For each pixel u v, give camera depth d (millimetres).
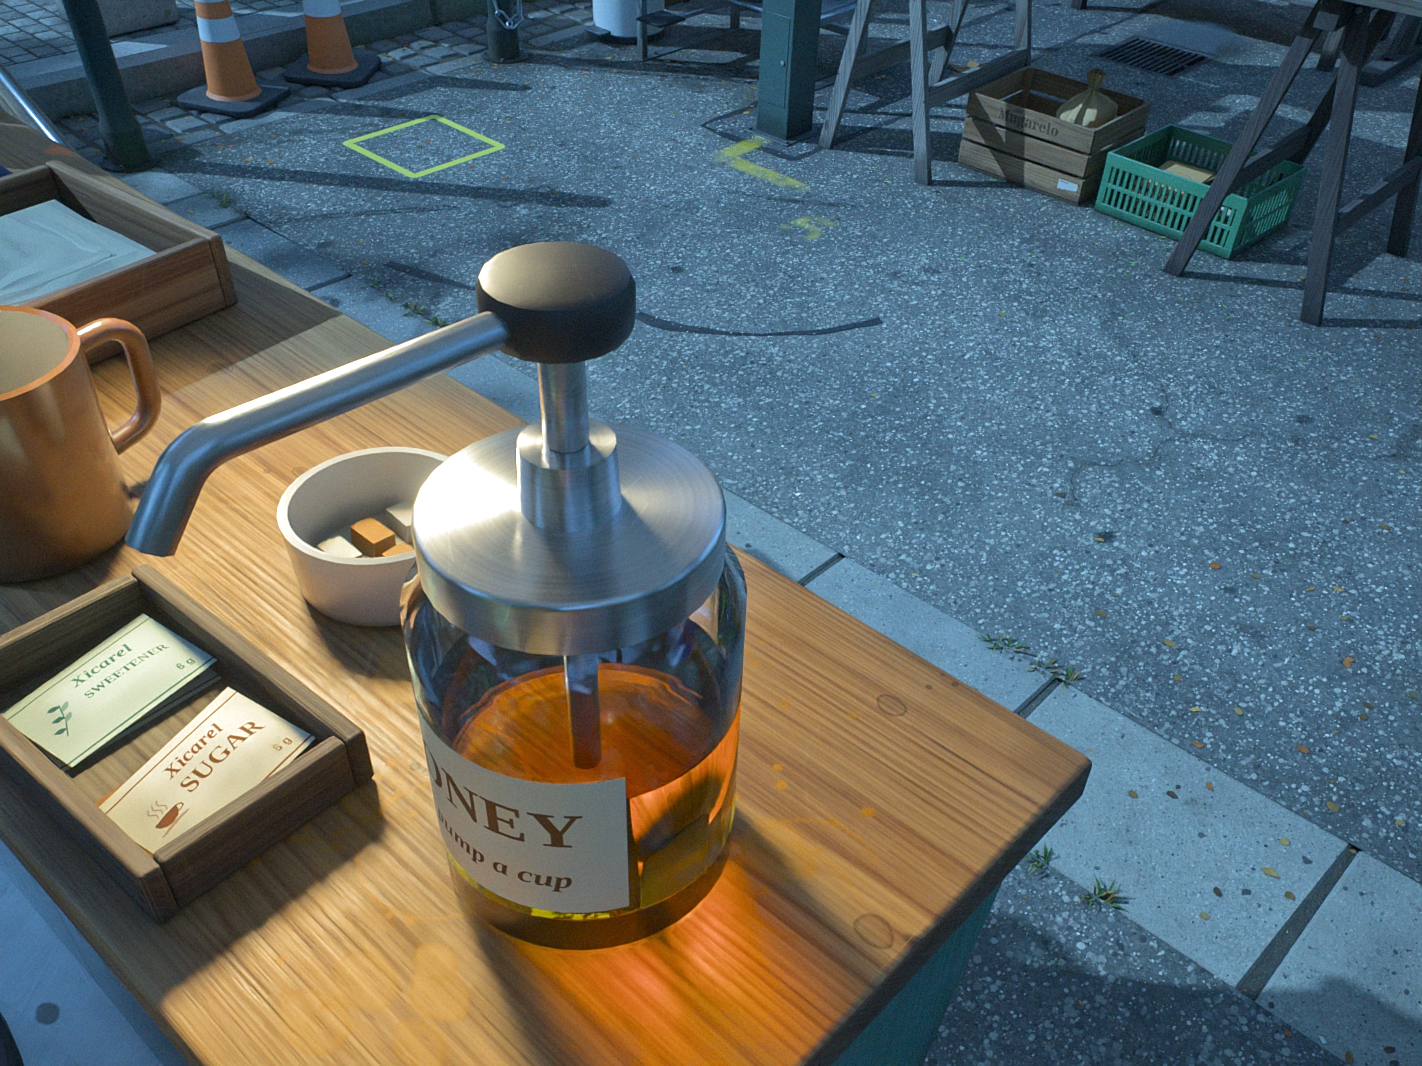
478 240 3274
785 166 3689
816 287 3139
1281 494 2536
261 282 758
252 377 680
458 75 4149
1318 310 3031
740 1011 407
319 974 413
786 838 459
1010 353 2923
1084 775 490
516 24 4190
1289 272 3262
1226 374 2877
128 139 3476
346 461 562
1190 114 4069
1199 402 2785
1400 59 4352
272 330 717
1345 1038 1653
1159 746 2019
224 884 438
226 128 3757
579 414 328
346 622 534
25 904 703
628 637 333
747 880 444
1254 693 2112
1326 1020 1670
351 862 446
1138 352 2941
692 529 346
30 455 514
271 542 576
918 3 3356
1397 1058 1636
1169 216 3406
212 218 3317
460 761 365
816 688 516
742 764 484
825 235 3358
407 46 4356
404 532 567
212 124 3791
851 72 3608
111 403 657
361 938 423
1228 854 1864
